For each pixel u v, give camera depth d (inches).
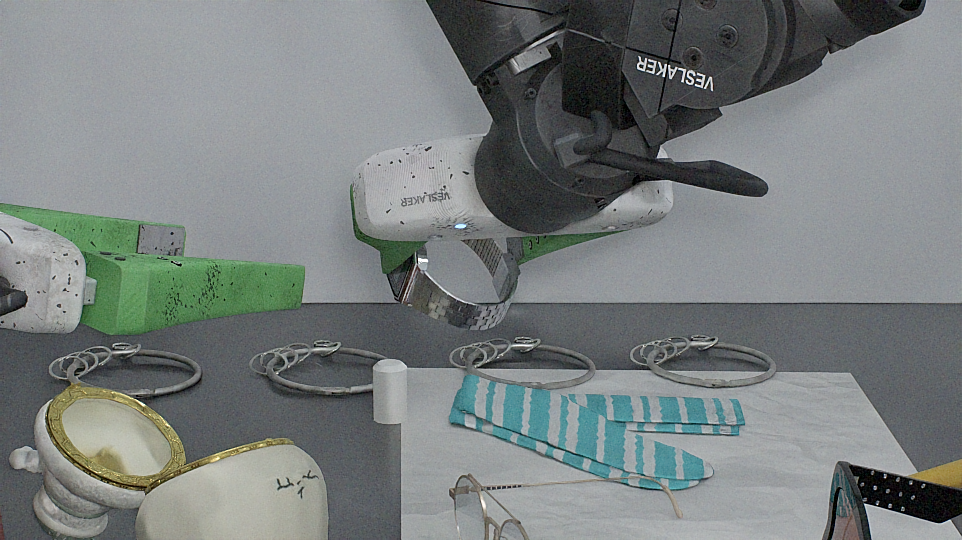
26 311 32.77
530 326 60.21
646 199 36.71
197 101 60.30
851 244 62.93
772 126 61.85
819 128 61.98
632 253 62.44
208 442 50.08
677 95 30.89
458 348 56.77
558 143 31.82
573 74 31.81
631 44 31.08
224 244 61.37
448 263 62.06
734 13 30.20
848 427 52.20
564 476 48.37
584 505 46.62
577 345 58.50
